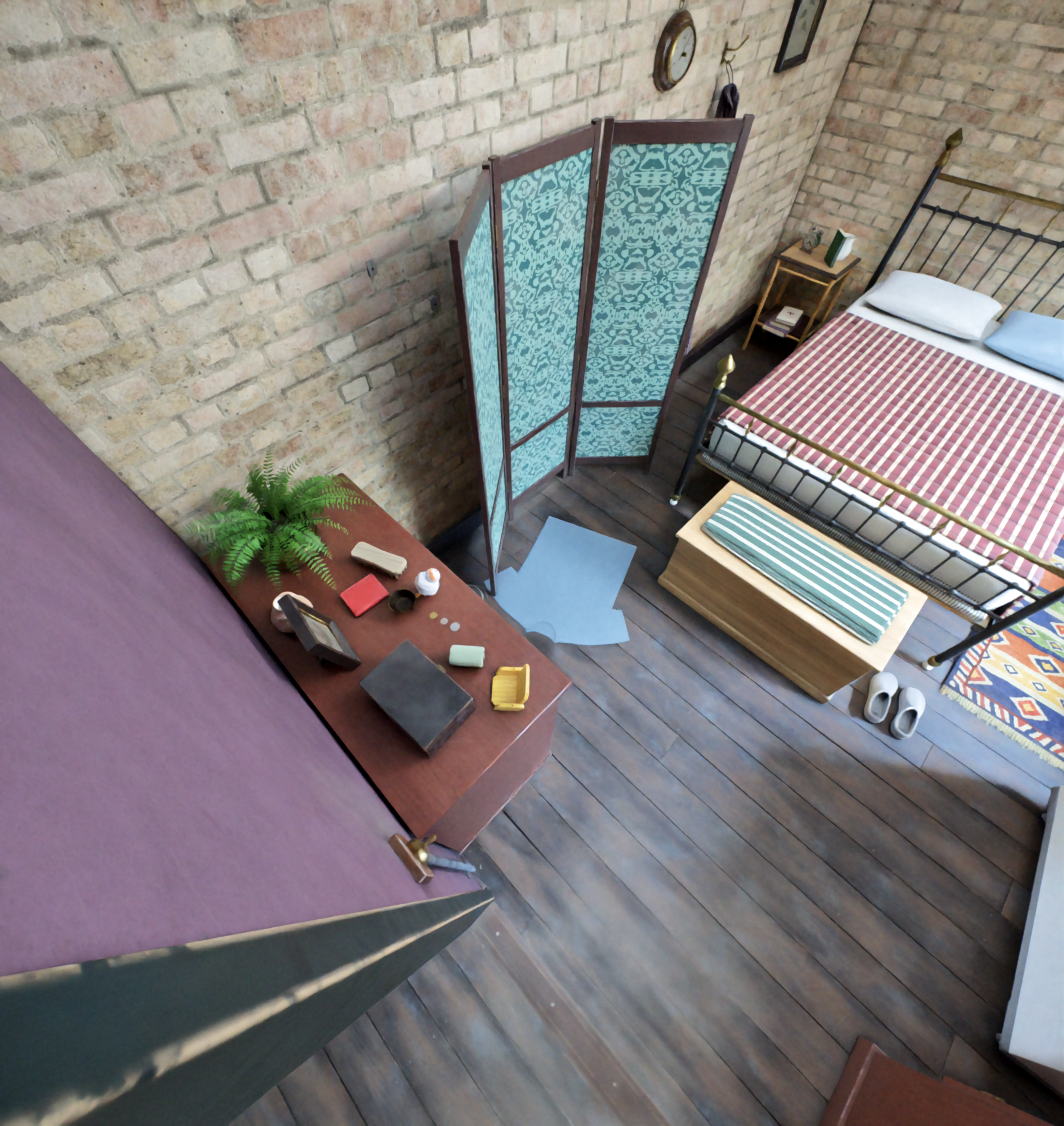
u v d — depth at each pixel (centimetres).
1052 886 168.7
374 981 47.8
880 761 208.5
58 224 95.8
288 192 119.8
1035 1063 141.8
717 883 184.8
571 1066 157.8
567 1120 151.2
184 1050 17.1
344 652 130.3
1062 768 206.0
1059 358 246.1
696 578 234.3
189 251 113.0
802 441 206.2
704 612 244.2
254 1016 21.5
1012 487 210.5
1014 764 207.5
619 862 188.8
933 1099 127.8
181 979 19.3
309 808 56.0
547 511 286.1
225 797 37.8
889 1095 139.0
